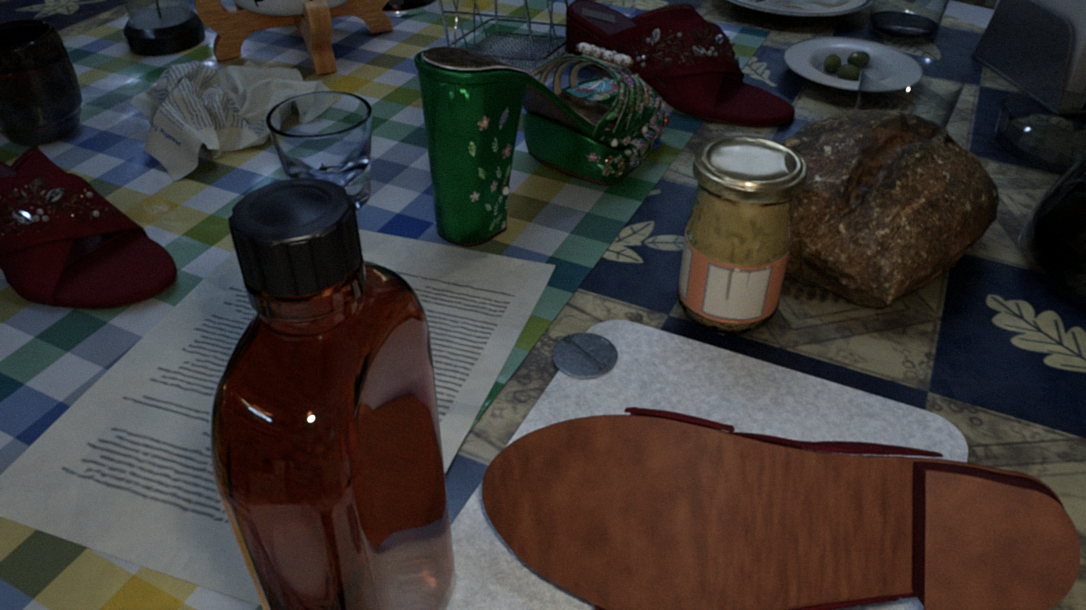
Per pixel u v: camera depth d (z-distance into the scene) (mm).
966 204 507
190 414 451
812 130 553
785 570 328
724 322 490
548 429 355
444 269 555
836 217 505
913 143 507
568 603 360
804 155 532
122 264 546
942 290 540
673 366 478
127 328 508
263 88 742
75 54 853
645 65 739
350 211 212
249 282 213
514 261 561
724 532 329
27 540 386
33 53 647
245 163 669
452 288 539
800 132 564
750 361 482
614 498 342
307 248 203
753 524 329
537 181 646
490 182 552
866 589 328
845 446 340
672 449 334
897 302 531
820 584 328
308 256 205
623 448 341
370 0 864
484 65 502
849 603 329
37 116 669
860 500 329
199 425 444
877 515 329
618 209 614
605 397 459
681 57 721
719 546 329
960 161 523
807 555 329
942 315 520
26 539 387
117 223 556
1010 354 492
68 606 360
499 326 509
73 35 899
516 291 537
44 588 366
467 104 506
